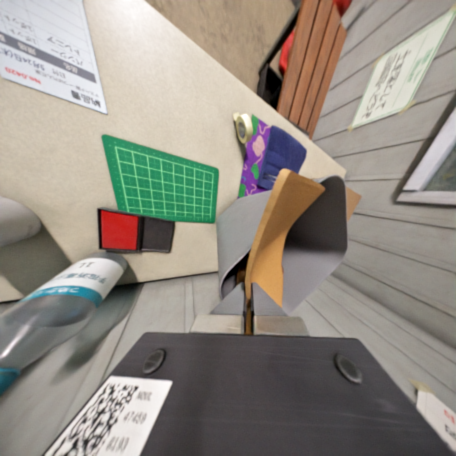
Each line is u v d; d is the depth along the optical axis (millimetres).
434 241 421
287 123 370
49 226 229
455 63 394
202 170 310
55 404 160
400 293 485
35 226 215
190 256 397
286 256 326
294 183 62
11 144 179
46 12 155
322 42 588
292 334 54
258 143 350
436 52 423
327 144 748
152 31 197
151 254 336
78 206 236
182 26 610
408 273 468
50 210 221
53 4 155
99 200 246
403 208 482
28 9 150
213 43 682
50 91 177
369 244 566
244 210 228
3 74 158
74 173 217
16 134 178
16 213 192
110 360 207
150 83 217
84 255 270
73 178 219
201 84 248
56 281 190
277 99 829
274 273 178
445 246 403
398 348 342
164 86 226
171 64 220
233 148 326
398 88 497
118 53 191
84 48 176
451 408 243
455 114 379
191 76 237
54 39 164
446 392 267
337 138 699
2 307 245
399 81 495
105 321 259
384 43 539
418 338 391
